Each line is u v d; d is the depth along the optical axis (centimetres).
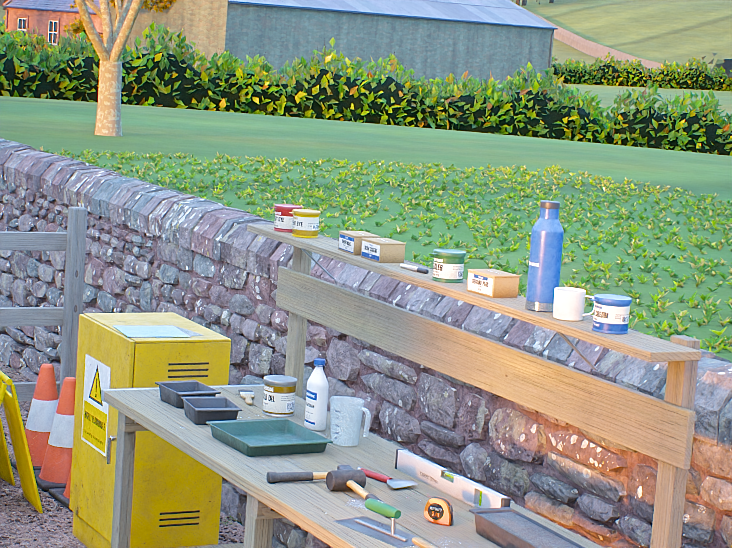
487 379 539.1
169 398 627.4
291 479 532.8
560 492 583.5
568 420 501.4
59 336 1040.9
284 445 563.6
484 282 521.7
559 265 498.6
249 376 804.8
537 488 602.1
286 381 621.7
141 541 710.8
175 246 883.6
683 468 456.3
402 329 585.3
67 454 835.2
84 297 994.7
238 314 818.0
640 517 551.4
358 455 574.7
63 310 890.0
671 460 460.5
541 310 498.1
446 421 652.1
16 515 786.4
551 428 594.7
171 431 588.9
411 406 675.1
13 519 780.2
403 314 584.7
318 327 743.7
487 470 624.7
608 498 566.4
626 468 558.1
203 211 867.7
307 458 565.8
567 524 582.4
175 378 706.9
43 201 1070.3
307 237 630.7
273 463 556.2
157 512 712.1
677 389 462.2
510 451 609.2
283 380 623.1
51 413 864.4
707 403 520.2
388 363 687.9
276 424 596.4
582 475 573.5
